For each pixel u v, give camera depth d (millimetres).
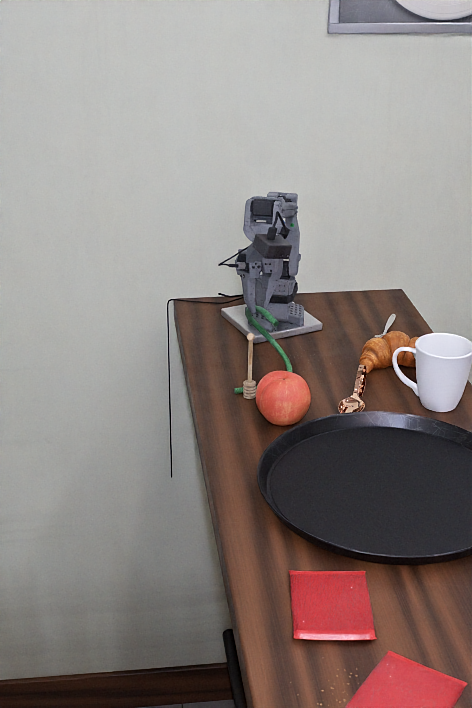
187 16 1776
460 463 1439
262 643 1111
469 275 2064
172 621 2354
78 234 1924
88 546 2234
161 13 1768
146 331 2028
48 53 1774
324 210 1965
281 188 1935
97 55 1786
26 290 1959
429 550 1256
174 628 2364
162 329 2031
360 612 1141
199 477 2192
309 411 1583
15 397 2055
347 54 1840
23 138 1832
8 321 1982
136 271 1971
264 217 1589
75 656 2364
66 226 1914
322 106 1876
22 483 2144
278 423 1523
